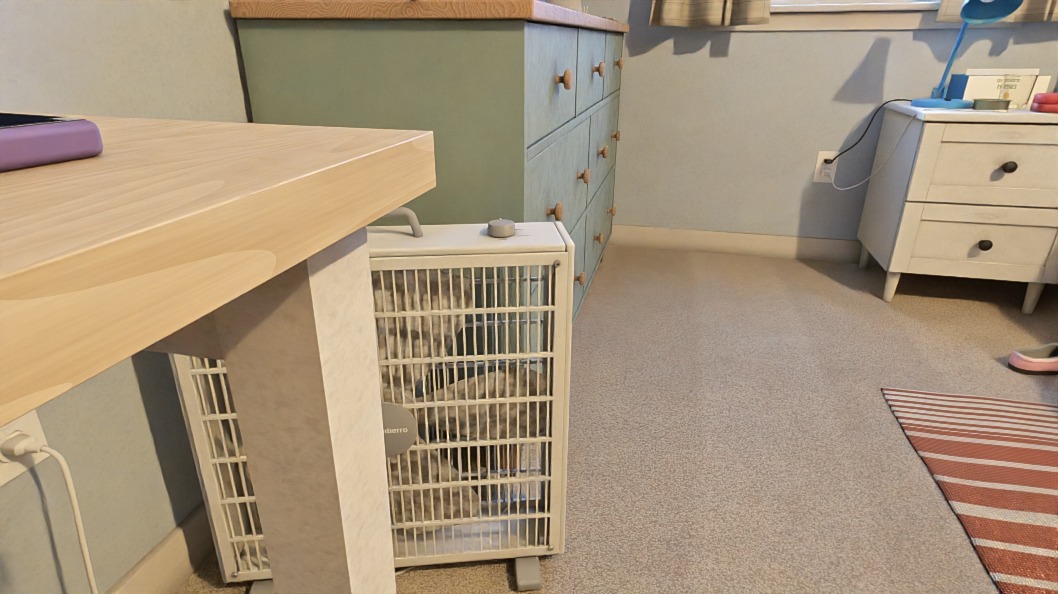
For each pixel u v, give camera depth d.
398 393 0.876
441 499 0.917
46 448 0.687
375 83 0.941
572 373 1.577
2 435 0.689
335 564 0.297
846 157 2.256
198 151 0.220
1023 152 1.760
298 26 0.937
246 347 0.258
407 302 0.792
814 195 2.330
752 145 2.316
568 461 1.247
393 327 0.838
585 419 1.385
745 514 1.111
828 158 2.265
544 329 0.948
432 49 0.901
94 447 0.807
